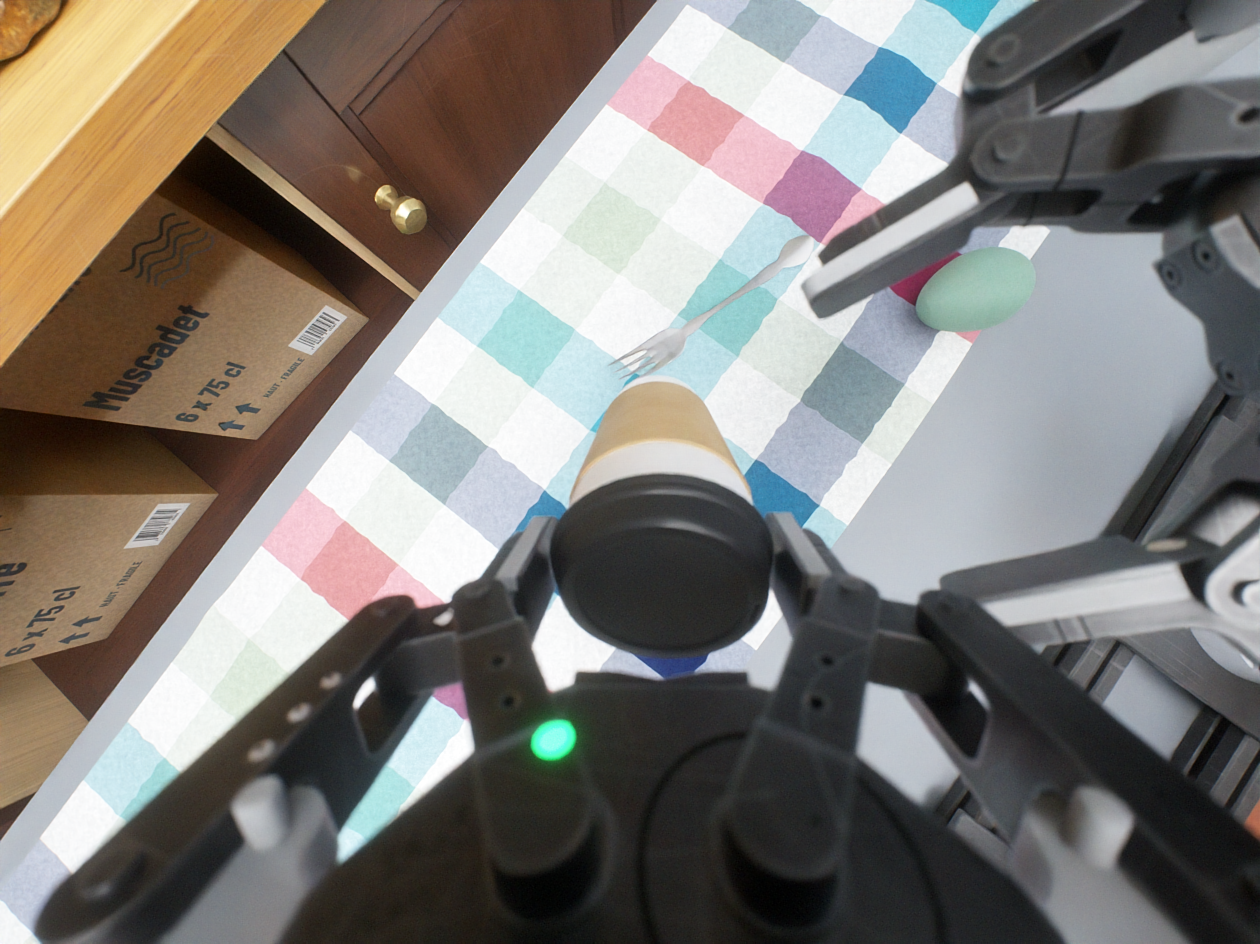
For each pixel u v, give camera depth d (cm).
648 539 10.8
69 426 53.1
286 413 61.9
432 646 9.2
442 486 35.6
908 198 9.7
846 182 36.5
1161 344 34.6
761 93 37.7
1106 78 9.2
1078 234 35.7
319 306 54.7
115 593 56.8
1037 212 9.7
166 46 20.2
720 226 36.7
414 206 36.1
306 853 5.6
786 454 34.6
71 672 59.7
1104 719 6.1
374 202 36.7
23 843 34.5
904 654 8.7
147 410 46.8
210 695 34.8
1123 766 5.5
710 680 7.4
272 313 50.5
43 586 48.3
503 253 37.2
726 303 35.7
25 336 22.7
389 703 9.2
